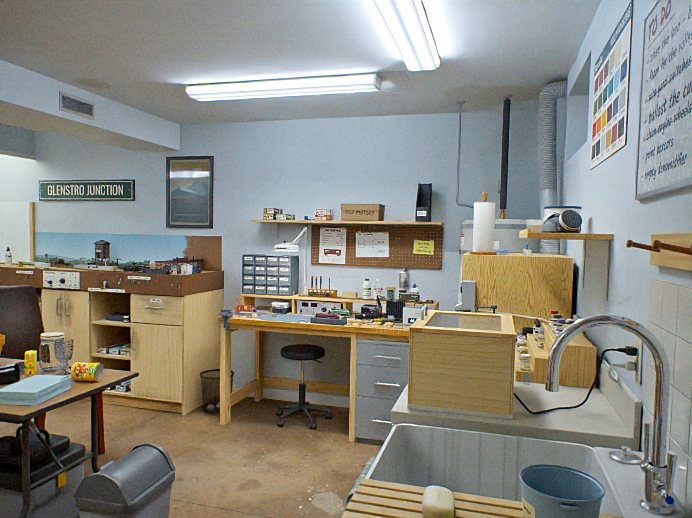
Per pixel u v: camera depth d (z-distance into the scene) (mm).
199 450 3335
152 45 2618
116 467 1980
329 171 4182
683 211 1055
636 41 1474
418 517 913
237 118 4243
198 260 4379
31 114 3239
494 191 3844
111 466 1991
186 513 2585
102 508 1904
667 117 1143
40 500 2183
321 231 4200
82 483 1925
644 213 1333
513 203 3812
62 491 2294
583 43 2438
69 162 4865
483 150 3852
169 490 2137
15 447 2205
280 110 3938
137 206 4685
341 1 2082
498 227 3283
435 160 3950
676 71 1095
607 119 1810
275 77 3111
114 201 4749
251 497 2755
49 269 4210
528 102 3560
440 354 1433
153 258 4653
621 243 1564
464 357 1416
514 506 957
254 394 4337
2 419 1877
